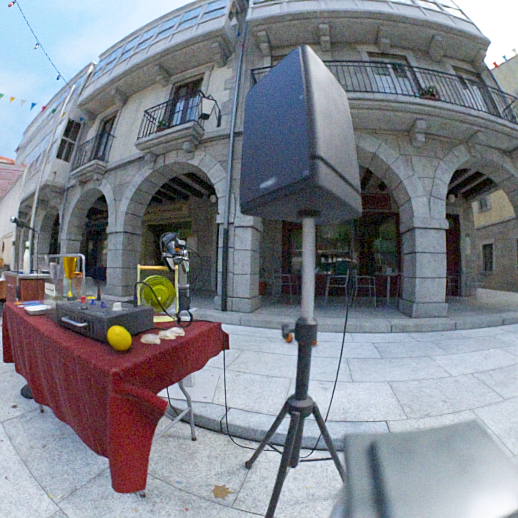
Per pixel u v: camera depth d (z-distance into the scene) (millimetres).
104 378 419
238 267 3830
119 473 338
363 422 1002
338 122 487
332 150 439
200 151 4104
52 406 521
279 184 467
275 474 753
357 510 103
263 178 519
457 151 2756
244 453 905
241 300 3758
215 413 1144
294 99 424
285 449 486
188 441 955
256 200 549
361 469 155
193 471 733
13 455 340
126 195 4642
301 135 409
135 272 5110
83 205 5708
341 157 478
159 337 721
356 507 107
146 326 757
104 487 479
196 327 900
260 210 579
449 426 179
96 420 442
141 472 388
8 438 410
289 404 560
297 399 561
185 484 640
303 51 401
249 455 890
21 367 658
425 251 3001
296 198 467
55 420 759
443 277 2900
